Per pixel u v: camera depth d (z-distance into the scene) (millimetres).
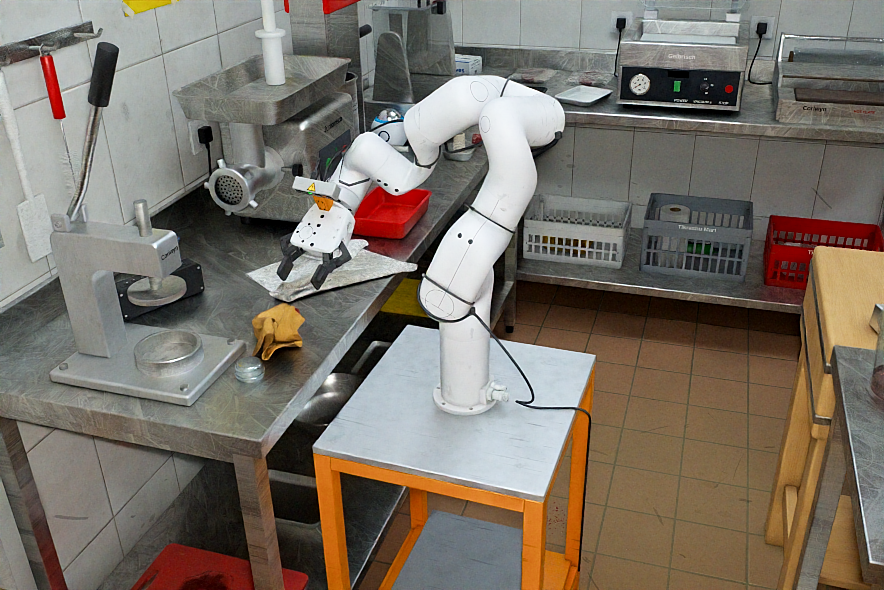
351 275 1882
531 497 1449
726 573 2318
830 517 1743
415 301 3201
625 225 3392
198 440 1438
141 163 2007
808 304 2037
